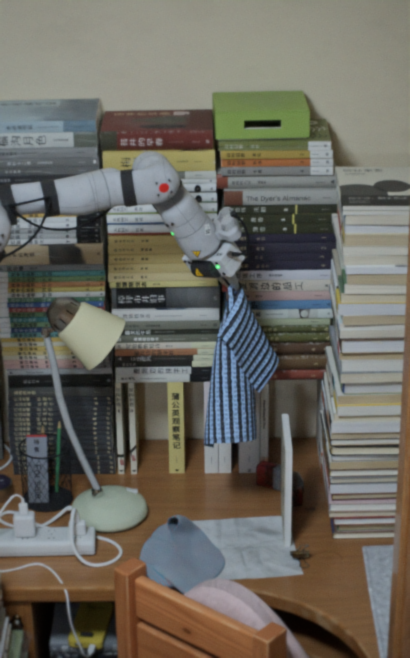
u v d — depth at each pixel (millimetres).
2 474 3240
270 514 3146
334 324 3072
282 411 3417
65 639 3071
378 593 2880
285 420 3053
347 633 2786
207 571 2955
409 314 1934
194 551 3018
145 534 3084
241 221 2858
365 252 2815
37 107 3069
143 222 3070
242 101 3037
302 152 3002
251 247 3081
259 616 2635
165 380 3209
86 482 3268
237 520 3124
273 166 3020
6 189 2744
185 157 3013
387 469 3001
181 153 3010
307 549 3028
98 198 2750
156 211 3061
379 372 2908
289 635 2648
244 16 3060
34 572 2965
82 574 2958
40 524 3099
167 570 2926
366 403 2939
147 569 2923
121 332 2953
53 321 2946
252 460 3286
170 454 3280
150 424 3428
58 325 2947
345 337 2885
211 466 3291
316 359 3186
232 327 2938
